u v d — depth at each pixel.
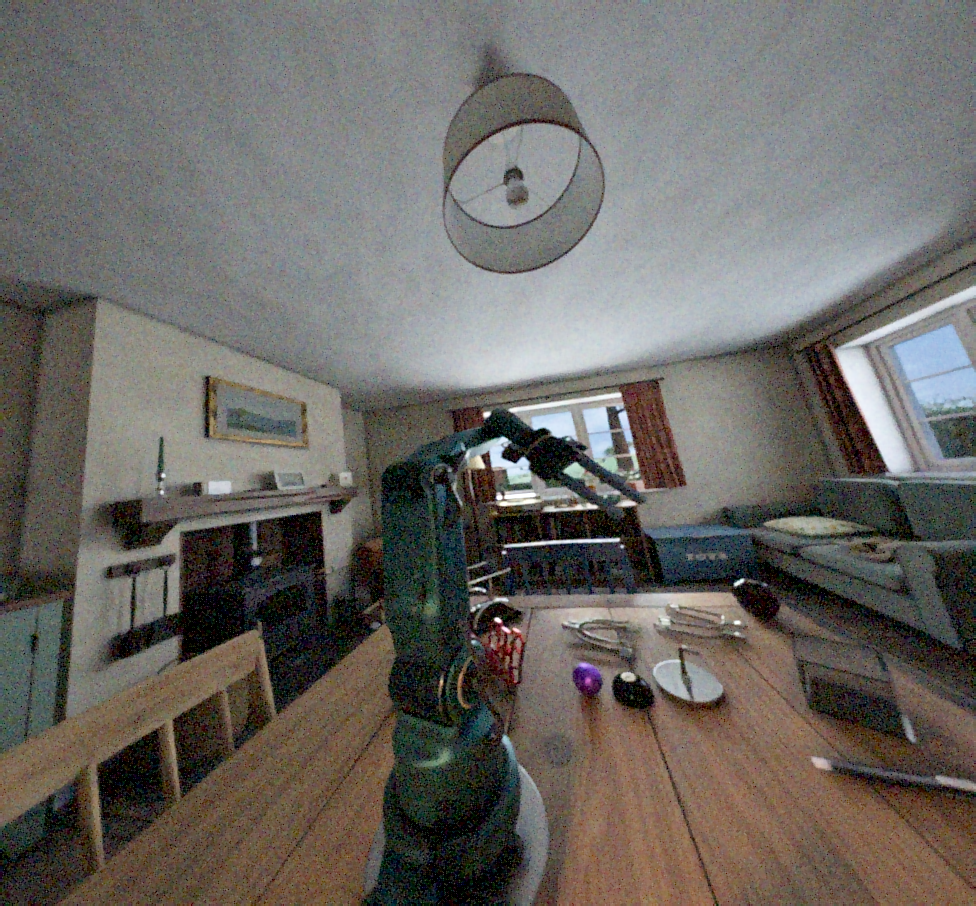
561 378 2.889
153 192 0.854
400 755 0.223
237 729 1.105
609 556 0.903
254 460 1.731
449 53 0.636
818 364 2.201
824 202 1.118
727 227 1.194
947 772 0.279
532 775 0.314
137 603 1.165
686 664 0.447
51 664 0.895
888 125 0.868
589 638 0.560
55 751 0.311
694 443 2.612
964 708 0.938
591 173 0.681
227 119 0.709
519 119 0.517
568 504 2.738
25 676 0.851
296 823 0.290
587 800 0.285
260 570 1.730
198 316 1.424
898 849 0.230
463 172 0.882
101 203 0.870
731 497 2.495
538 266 0.877
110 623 1.089
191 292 1.262
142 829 0.822
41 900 0.689
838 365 2.078
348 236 1.063
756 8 0.615
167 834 0.291
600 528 2.658
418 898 0.180
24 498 1.160
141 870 0.264
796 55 0.694
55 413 1.189
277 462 1.871
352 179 0.872
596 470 0.370
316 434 2.229
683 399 2.680
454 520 0.266
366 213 0.982
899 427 2.008
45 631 0.897
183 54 0.601
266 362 1.940
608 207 1.049
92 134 0.712
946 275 1.457
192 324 1.481
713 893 0.219
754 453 2.501
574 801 0.285
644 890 0.221
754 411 2.543
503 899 0.198
